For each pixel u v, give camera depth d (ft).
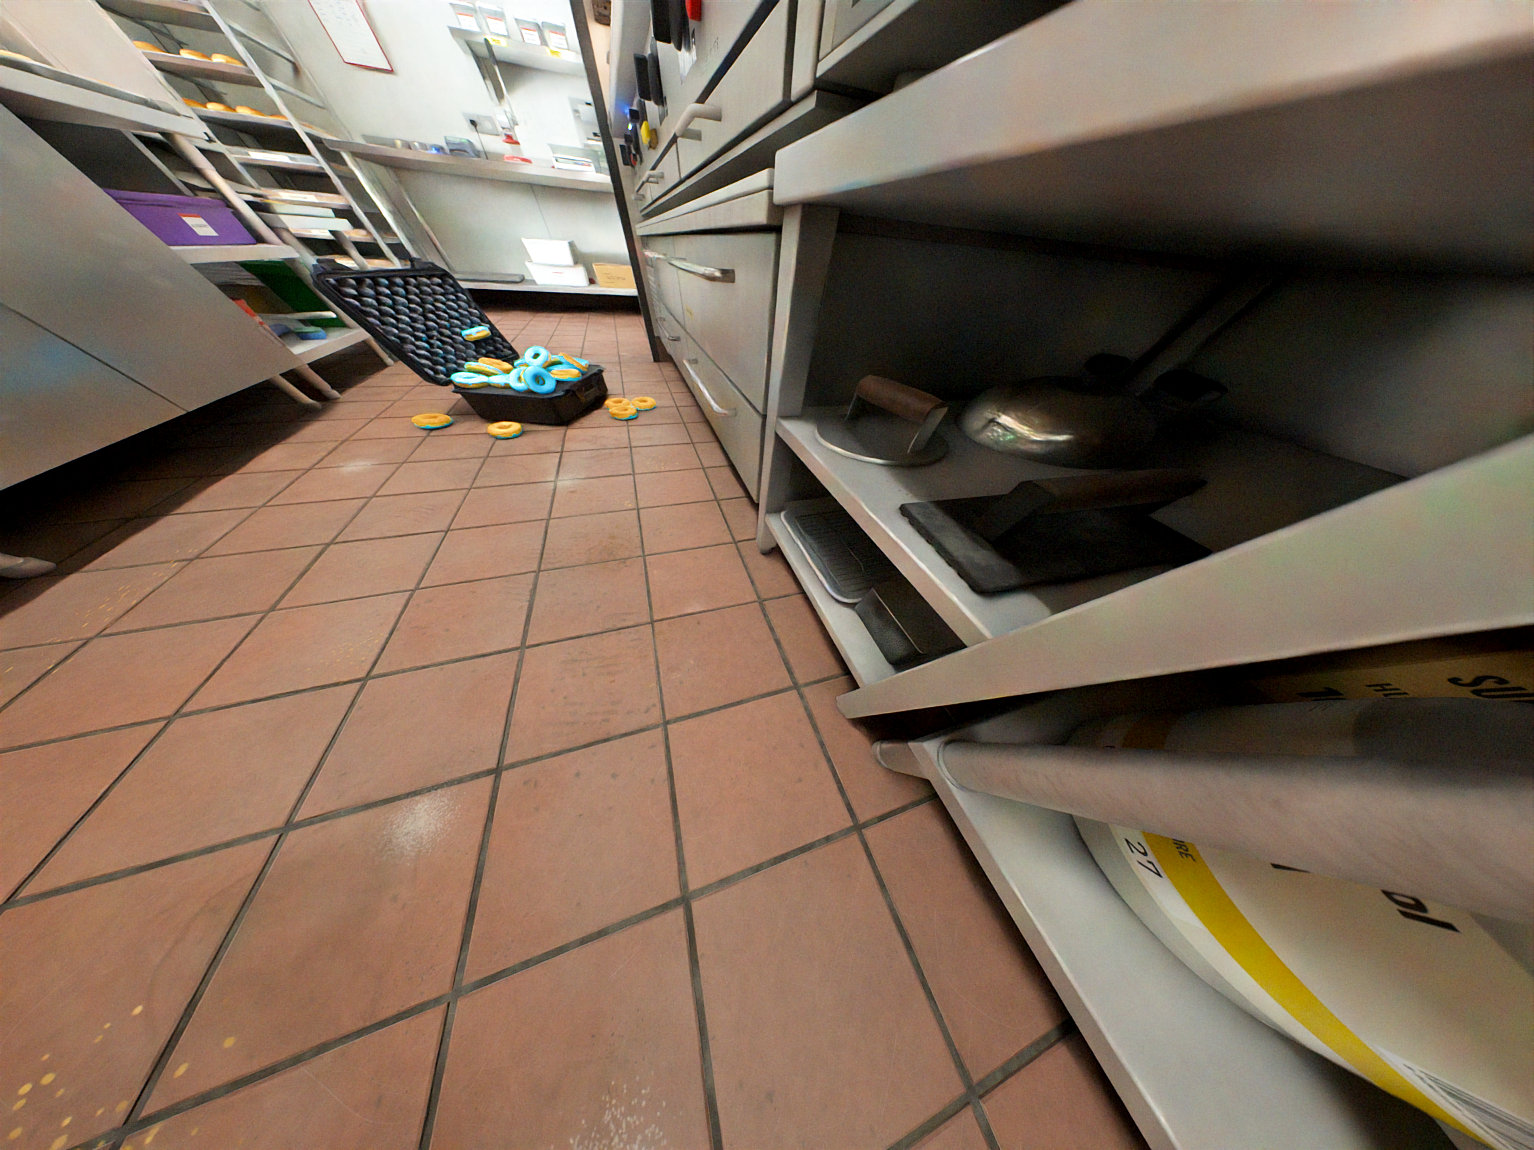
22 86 2.074
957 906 1.080
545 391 3.308
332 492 2.489
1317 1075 0.569
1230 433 1.460
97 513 2.170
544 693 1.498
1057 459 1.077
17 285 1.826
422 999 0.888
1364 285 1.202
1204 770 0.399
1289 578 0.262
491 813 1.187
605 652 1.665
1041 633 0.471
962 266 1.085
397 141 6.531
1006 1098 0.834
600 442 3.374
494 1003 0.890
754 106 0.906
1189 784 0.404
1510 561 0.189
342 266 2.606
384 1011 0.871
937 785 0.905
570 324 7.770
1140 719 0.831
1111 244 1.063
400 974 0.916
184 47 5.466
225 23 4.609
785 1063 0.851
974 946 1.019
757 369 1.321
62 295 1.965
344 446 2.999
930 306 1.174
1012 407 1.103
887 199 0.622
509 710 1.445
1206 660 0.318
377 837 1.115
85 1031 0.823
